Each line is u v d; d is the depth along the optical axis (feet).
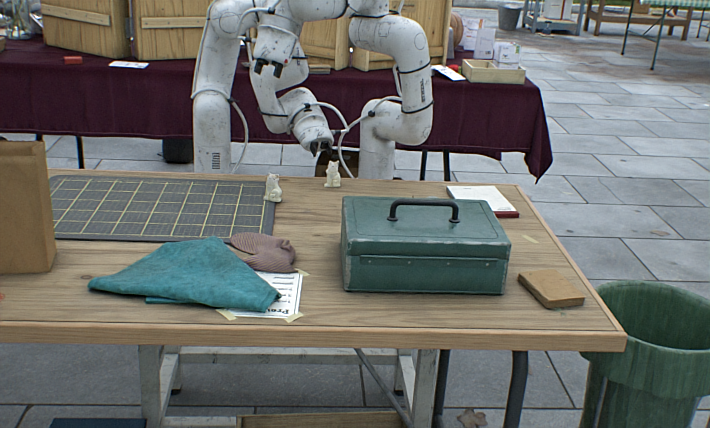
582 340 3.550
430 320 3.568
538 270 4.028
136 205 4.593
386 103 5.366
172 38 8.493
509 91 8.401
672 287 4.778
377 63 8.731
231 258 3.843
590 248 10.373
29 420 6.382
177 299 3.554
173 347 6.618
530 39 26.766
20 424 6.328
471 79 8.422
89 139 13.404
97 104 8.131
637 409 4.378
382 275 3.748
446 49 9.137
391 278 3.758
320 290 3.773
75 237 4.130
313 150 5.203
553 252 4.364
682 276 9.735
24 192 3.593
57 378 6.944
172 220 4.420
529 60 23.025
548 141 8.617
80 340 3.366
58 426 5.314
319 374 7.255
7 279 3.681
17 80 7.995
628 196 12.392
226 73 5.589
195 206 4.635
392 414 5.792
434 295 3.798
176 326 3.381
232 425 5.799
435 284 3.789
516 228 4.658
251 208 4.660
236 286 3.601
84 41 8.566
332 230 4.459
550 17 28.397
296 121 5.287
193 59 8.659
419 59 4.897
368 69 8.693
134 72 8.048
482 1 33.799
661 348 4.091
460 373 7.414
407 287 3.785
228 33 5.061
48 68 7.963
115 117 8.216
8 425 6.310
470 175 12.875
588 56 24.280
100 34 8.405
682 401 4.307
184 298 3.536
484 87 8.379
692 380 4.126
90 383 6.905
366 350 6.873
